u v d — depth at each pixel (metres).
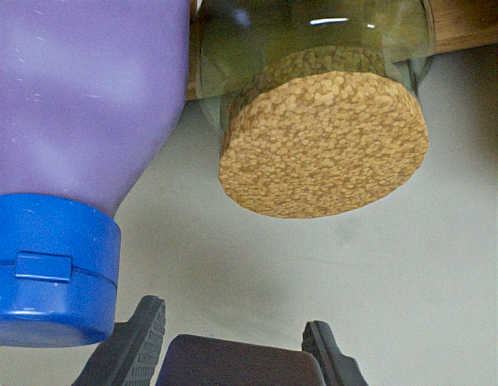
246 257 0.288
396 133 0.151
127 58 0.120
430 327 0.251
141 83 0.122
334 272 0.273
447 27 0.275
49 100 0.108
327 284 0.271
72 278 0.096
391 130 0.149
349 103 0.135
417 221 0.273
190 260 0.295
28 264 0.091
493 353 0.240
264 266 0.283
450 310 0.252
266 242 0.289
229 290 0.283
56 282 0.093
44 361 0.292
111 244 0.109
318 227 0.285
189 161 0.323
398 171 0.176
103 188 0.112
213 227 0.300
